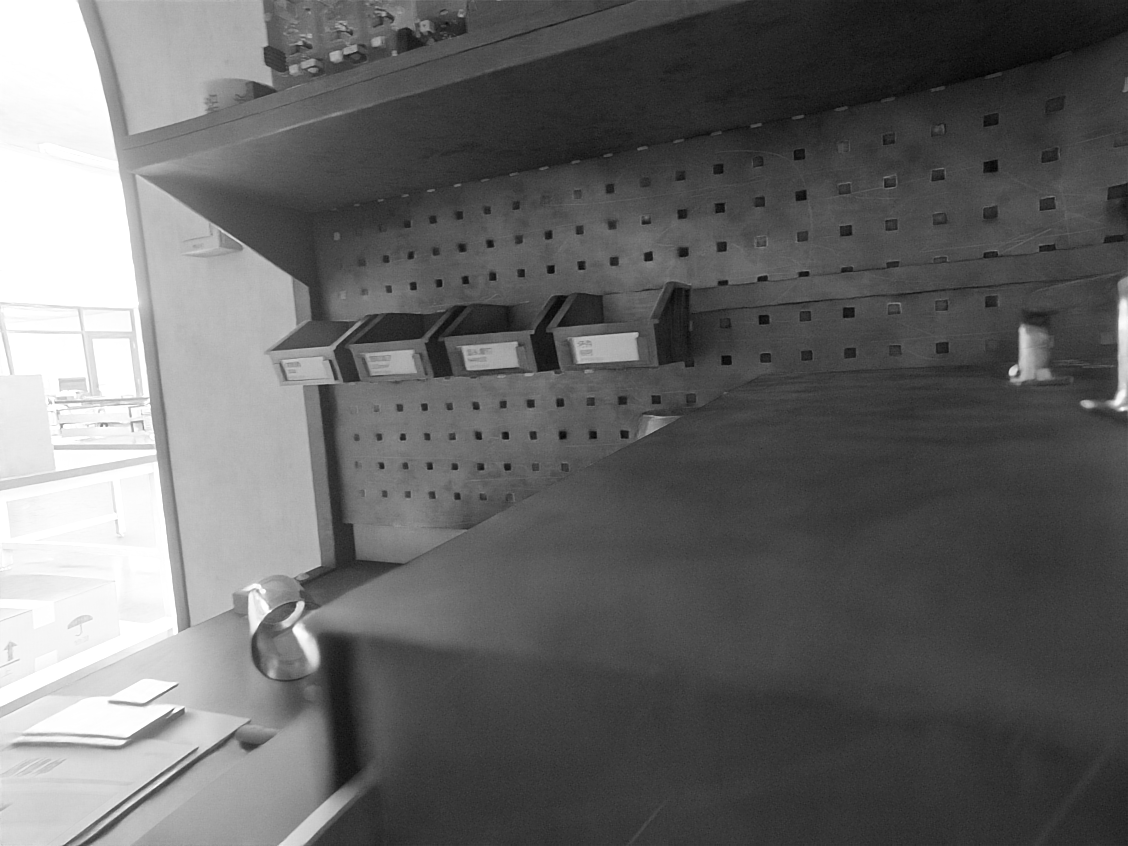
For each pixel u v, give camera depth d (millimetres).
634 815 53
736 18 407
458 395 781
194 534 1061
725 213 633
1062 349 537
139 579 3436
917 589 62
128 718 505
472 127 569
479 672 58
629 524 92
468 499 790
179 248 1006
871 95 558
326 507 861
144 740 485
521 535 90
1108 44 514
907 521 84
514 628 60
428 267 779
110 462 2198
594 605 64
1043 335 239
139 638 2305
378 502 848
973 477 106
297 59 598
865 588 63
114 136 1031
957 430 153
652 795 52
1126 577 63
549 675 55
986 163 576
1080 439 132
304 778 103
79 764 471
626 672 52
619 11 418
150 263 1037
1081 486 96
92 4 1008
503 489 769
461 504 795
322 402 851
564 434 771
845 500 97
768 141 611
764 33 430
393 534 892
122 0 989
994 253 580
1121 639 52
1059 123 525
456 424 786
